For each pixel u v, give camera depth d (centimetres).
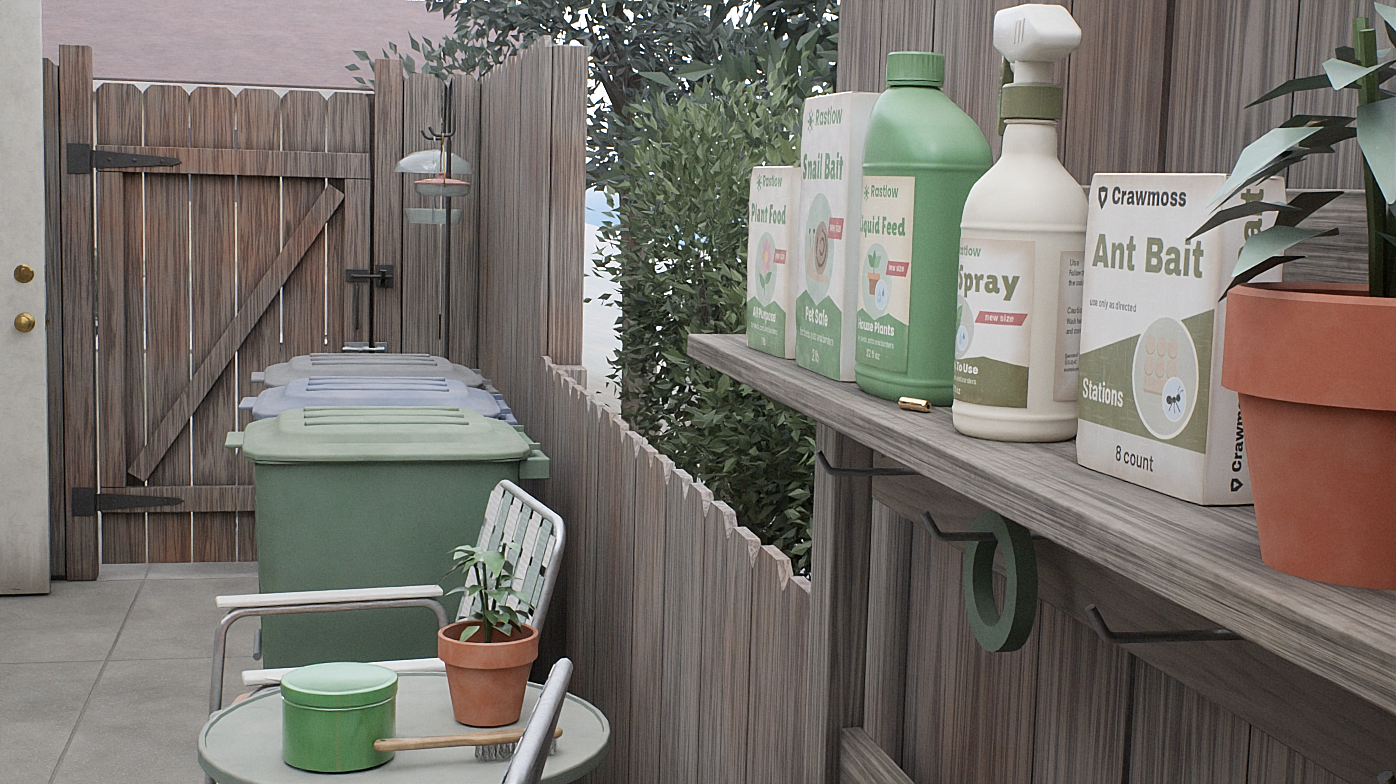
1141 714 113.5
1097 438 84.8
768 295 139.4
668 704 271.9
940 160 106.7
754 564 217.0
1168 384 78.5
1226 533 70.3
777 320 137.2
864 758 150.8
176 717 459.0
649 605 287.7
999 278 93.3
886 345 110.5
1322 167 92.9
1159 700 111.0
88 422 601.2
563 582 395.7
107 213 594.2
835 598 156.1
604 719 265.0
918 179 107.2
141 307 604.0
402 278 620.5
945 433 97.0
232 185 605.6
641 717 295.8
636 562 301.1
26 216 567.7
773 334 138.3
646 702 290.1
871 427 103.4
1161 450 79.1
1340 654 55.3
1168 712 109.8
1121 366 82.4
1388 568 60.6
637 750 299.5
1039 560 114.3
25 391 574.2
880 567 167.4
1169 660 96.5
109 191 593.5
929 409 105.7
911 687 158.6
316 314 617.1
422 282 620.2
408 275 618.8
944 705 150.0
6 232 566.8
